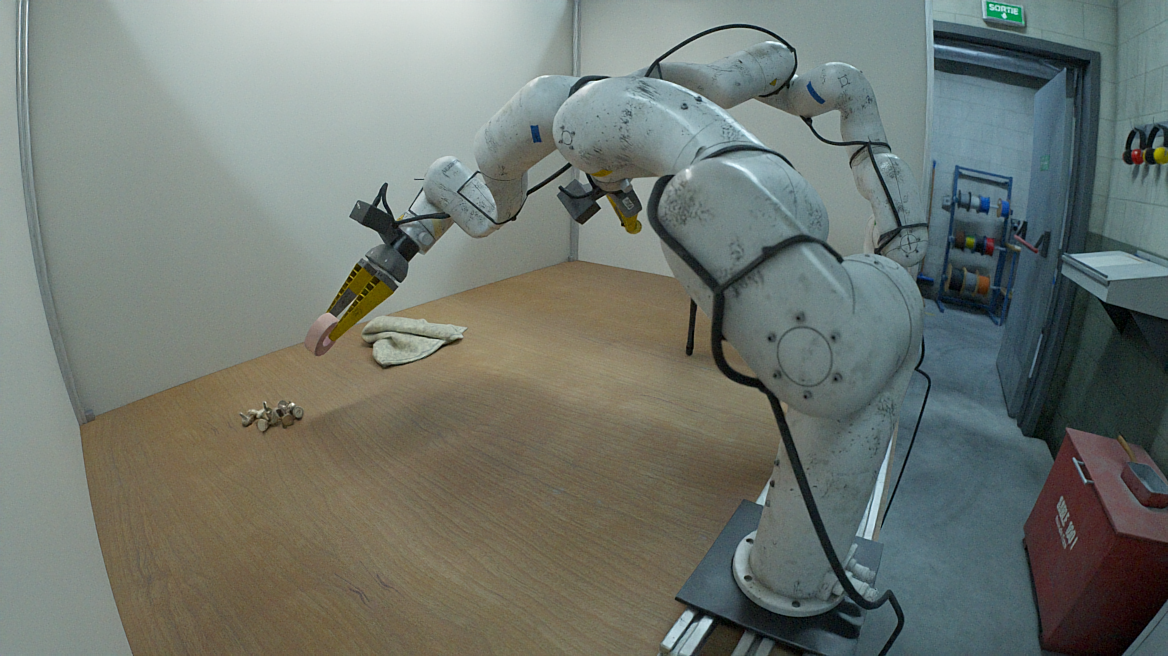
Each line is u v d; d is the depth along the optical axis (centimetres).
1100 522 85.0
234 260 92.9
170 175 76.7
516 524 57.9
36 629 14.2
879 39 107.1
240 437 71.3
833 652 34.4
